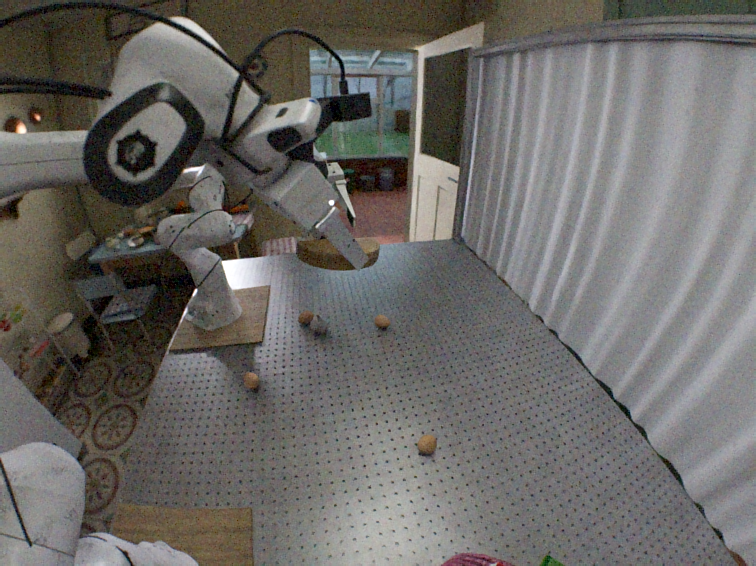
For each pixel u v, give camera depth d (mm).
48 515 123
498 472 524
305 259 416
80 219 1856
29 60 944
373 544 406
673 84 387
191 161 2120
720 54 258
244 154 250
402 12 1825
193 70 183
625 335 627
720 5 228
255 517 431
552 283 910
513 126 971
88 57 1302
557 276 886
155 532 349
